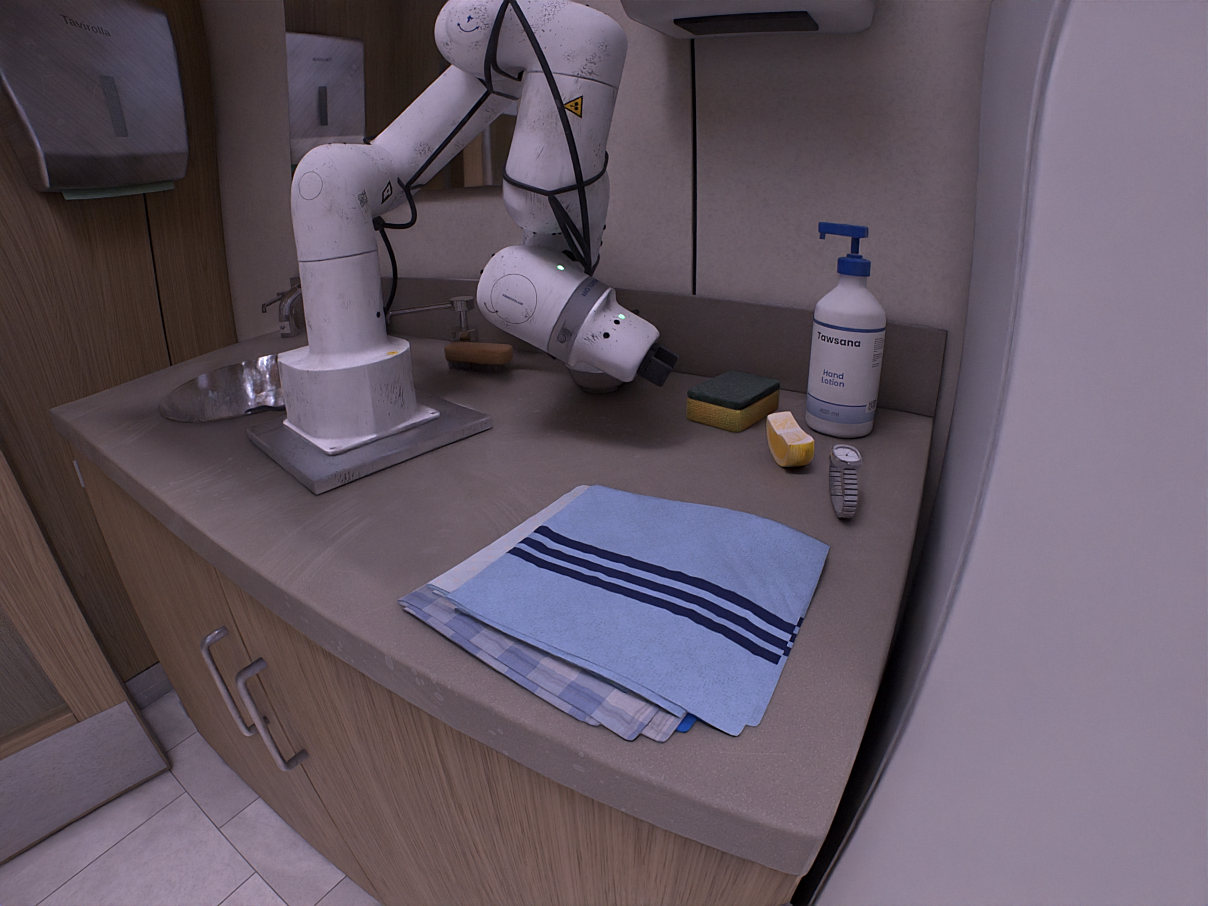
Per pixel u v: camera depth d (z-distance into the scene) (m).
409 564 0.412
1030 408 0.202
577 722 0.285
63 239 0.966
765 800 0.235
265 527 0.455
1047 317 0.187
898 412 0.655
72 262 0.989
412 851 0.538
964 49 0.484
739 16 0.511
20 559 0.825
